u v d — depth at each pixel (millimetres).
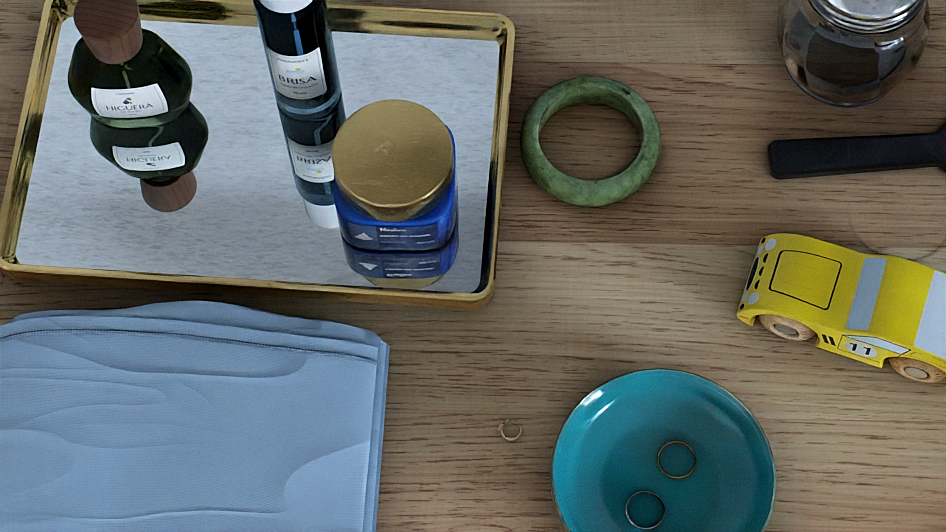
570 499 993
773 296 1018
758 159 1093
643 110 1087
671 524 996
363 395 1000
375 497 986
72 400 998
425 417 1027
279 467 982
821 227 1074
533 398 1031
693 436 1016
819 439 1019
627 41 1129
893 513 1000
